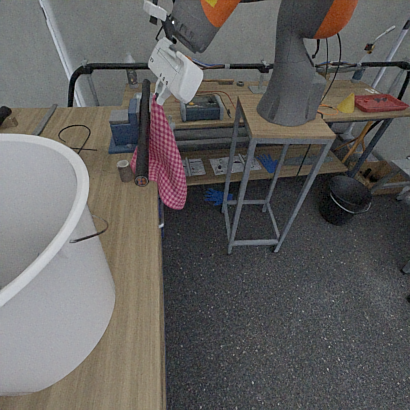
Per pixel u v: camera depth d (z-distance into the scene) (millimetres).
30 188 356
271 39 1780
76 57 1631
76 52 1611
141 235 519
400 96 1879
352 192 1717
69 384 336
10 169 331
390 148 2105
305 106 902
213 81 1583
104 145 755
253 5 1610
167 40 541
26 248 416
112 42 1607
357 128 2440
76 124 837
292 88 849
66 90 1633
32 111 884
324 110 1413
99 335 366
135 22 1554
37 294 206
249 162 958
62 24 1499
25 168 333
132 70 1416
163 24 454
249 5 1605
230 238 1354
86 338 328
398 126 2041
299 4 704
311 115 956
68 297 251
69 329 277
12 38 1126
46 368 284
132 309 409
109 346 369
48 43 1449
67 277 238
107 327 388
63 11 1457
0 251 386
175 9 444
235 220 1233
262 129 893
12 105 1073
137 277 451
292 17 734
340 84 1750
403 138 1999
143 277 451
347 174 1879
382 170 2110
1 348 204
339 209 1580
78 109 917
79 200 232
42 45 1380
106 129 824
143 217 555
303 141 902
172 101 1385
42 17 1410
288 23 752
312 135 884
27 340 224
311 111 946
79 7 1456
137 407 323
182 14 436
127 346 371
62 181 339
